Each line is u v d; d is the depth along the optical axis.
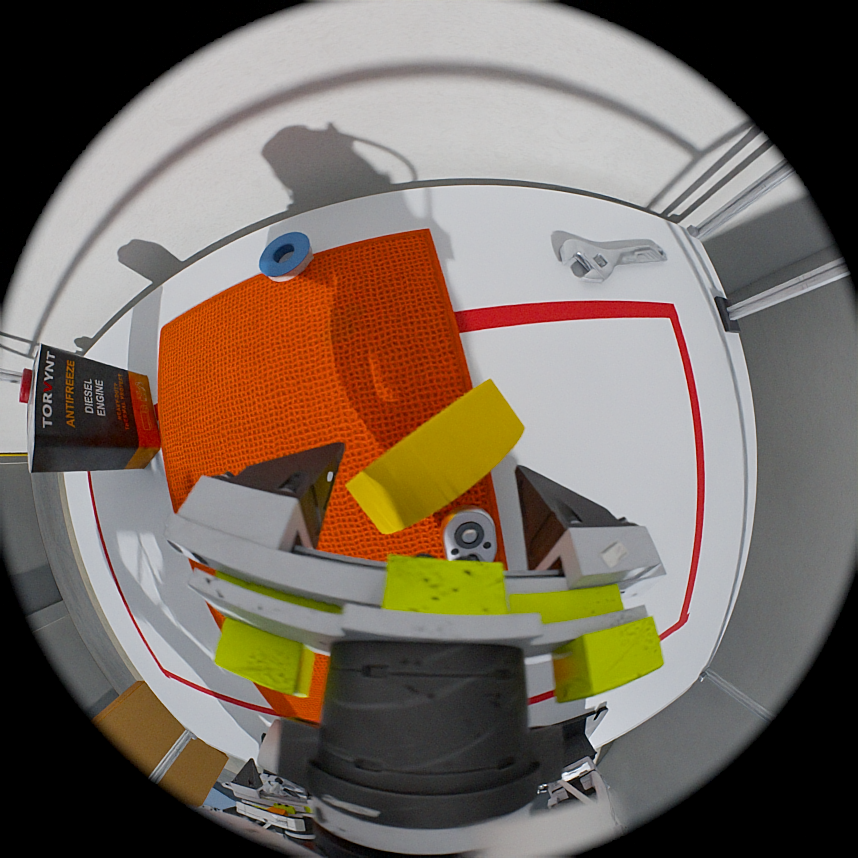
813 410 0.234
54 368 0.070
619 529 0.093
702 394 0.258
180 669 0.220
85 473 0.221
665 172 0.184
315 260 0.242
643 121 0.105
